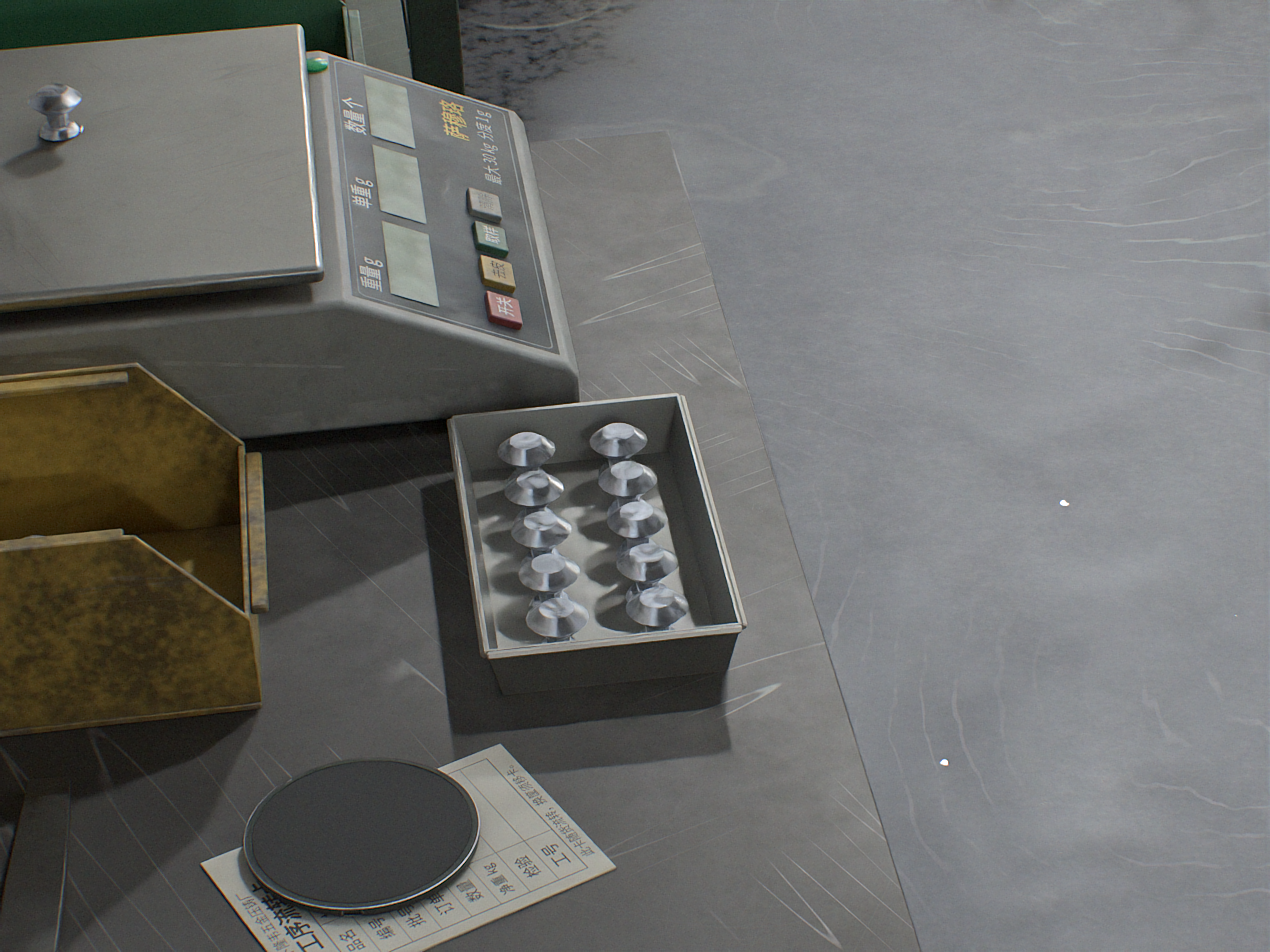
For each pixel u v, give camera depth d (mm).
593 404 1508
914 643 2719
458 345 1509
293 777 1303
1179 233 3341
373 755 1325
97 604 1313
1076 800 2525
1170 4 3849
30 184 1565
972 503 2906
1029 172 3477
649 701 1350
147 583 1311
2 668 1325
